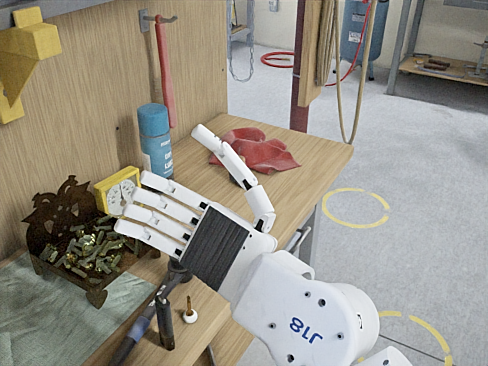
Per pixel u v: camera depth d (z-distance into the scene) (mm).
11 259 892
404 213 2447
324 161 1214
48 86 873
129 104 1082
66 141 949
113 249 870
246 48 4732
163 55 1054
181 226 521
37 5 662
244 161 1088
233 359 1466
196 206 515
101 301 791
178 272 816
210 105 1395
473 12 3748
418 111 3516
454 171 2805
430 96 3760
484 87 3939
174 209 516
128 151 1127
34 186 911
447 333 1807
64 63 890
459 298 1958
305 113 2198
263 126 1378
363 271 2084
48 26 645
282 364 391
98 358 713
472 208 2493
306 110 2192
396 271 2087
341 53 4028
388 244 2239
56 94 894
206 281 488
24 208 905
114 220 929
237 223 482
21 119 842
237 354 1481
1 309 789
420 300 1946
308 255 1419
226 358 1468
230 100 3639
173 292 827
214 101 1408
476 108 3577
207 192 1088
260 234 475
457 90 3875
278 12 4556
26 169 883
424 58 3944
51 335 746
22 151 864
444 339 1783
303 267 445
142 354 720
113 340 741
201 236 498
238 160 482
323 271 2080
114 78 1016
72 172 987
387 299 1948
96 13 922
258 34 4778
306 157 1230
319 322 382
